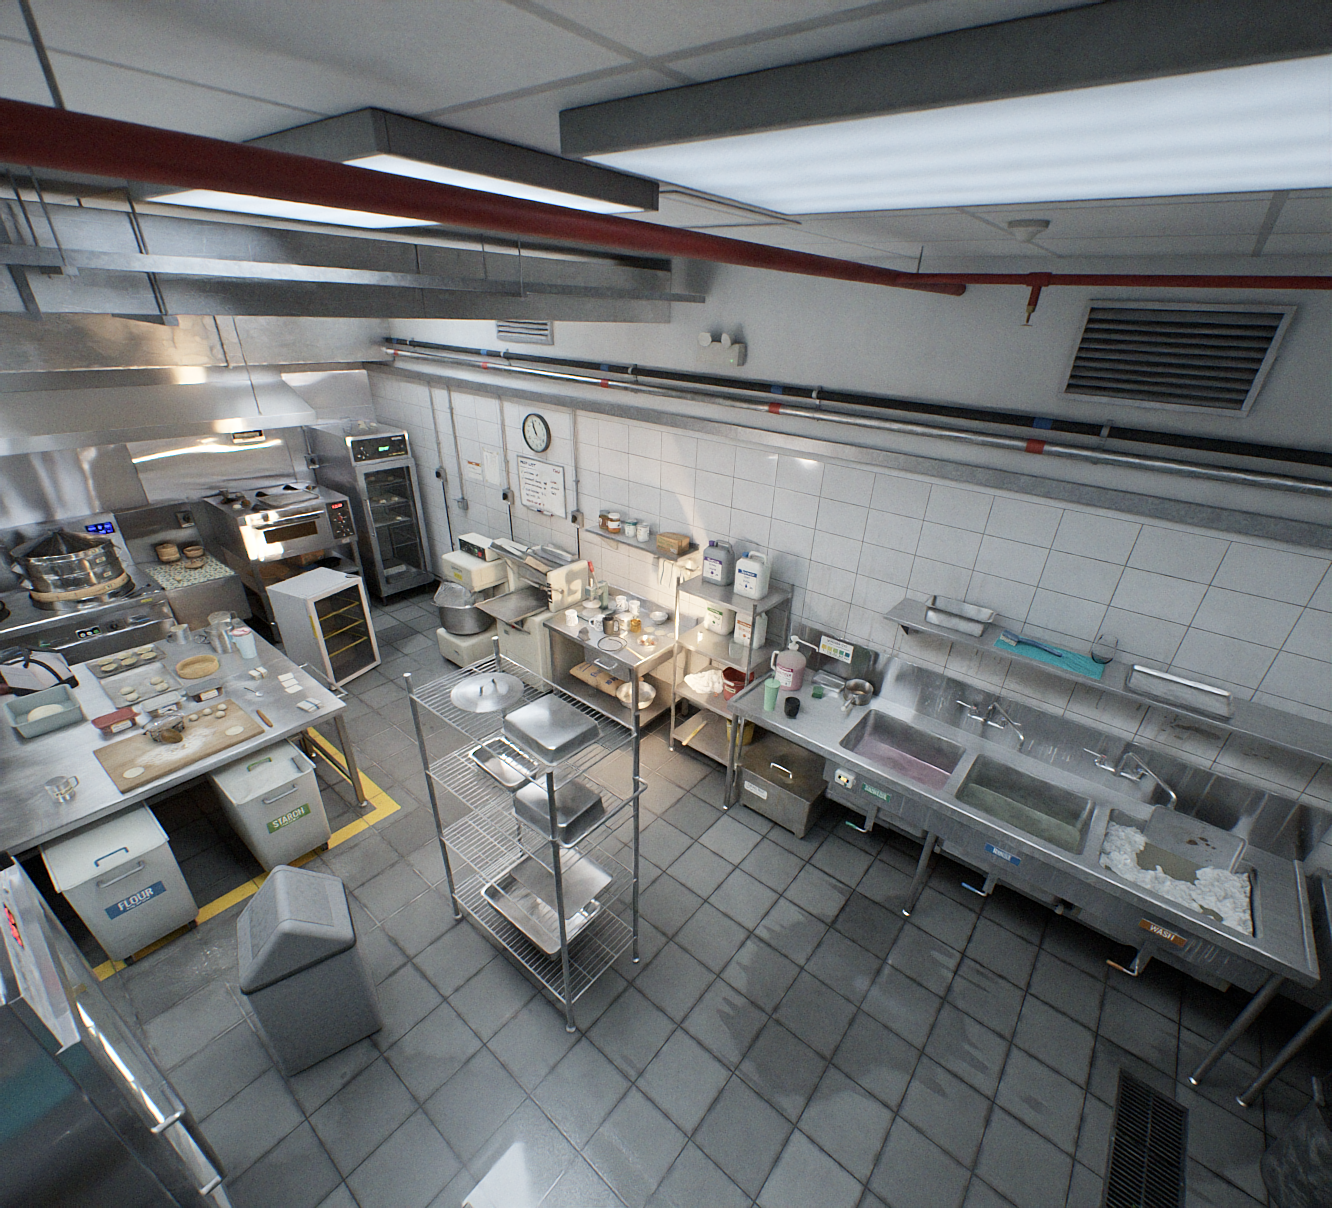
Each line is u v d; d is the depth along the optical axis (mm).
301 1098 2438
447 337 5098
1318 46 445
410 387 5709
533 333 4447
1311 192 1136
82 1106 1236
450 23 603
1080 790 3013
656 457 4138
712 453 3840
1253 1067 2692
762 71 681
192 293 1965
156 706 3267
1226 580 2482
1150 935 2490
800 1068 2612
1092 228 1673
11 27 664
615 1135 2373
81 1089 1237
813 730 3355
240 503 5282
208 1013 2707
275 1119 2373
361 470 5590
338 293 2284
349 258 2275
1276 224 1481
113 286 1823
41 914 1494
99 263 1577
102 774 2907
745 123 711
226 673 3708
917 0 517
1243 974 2321
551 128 954
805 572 3721
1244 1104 2547
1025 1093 2563
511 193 1221
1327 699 2417
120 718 3164
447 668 5298
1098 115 609
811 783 3681
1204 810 2803
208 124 1028
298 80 790
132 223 1811
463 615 4983
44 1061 1156
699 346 3547
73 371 4180
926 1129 2435
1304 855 2625
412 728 4545
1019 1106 2520
